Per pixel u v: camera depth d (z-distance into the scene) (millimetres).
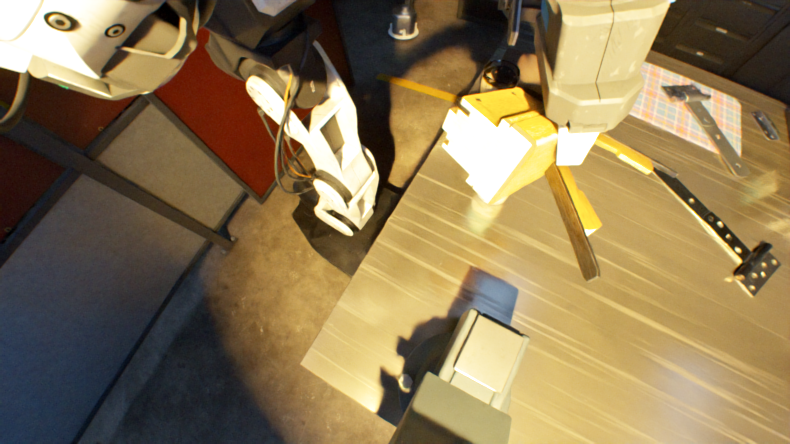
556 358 433
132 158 856
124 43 99
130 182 880
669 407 391
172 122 889
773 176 539
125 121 784
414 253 514
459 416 300
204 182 1170
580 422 395
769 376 393
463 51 1984
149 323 1158
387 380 436
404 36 2029
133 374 1232
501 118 207
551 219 526
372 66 1960
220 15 326
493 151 209
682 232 501
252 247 1464
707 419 379
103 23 82
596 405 402
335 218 1135
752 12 1250
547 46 167
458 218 536
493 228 525
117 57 103
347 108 643
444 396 316
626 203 531
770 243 480
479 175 231
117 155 809
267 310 1333
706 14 1367
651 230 506
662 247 492
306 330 1290
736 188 532
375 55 2009
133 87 127
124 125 786
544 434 392
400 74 1910
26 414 788
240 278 1401
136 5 85
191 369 1236
